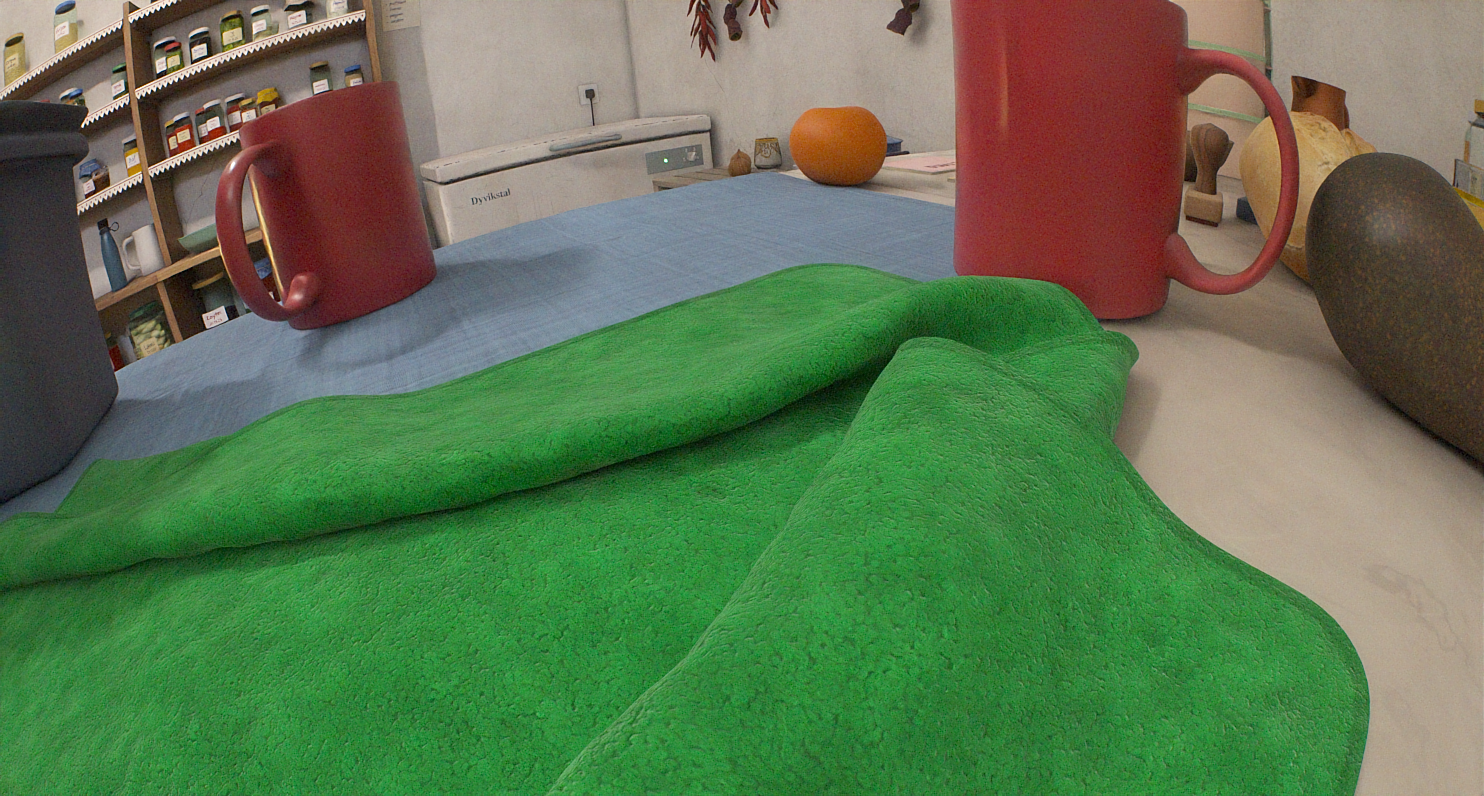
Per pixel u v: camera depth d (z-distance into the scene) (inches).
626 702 2.67
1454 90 10.15
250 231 63.57
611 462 4.22
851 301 6.84
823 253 9.04
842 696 2.05
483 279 9.72
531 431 4.14
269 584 3.33
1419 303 2.74
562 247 11.01
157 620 2.87
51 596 2.87
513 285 9.28
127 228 55.68
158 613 2.94
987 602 2.46
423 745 2.40
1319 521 2.82
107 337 55.35
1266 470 3.45
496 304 8.51
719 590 3.28
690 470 4.28
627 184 74.03
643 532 3.72
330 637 2.93
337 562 3.55
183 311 58.26
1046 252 5.98
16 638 2.30
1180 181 5.37
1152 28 4.34
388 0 66.91
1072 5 4.52
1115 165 5.15
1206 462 3.71
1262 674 2.00
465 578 3.42
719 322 6.64
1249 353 5.13
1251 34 14.68
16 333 4.06
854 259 8.66
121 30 39.84
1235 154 17.59
